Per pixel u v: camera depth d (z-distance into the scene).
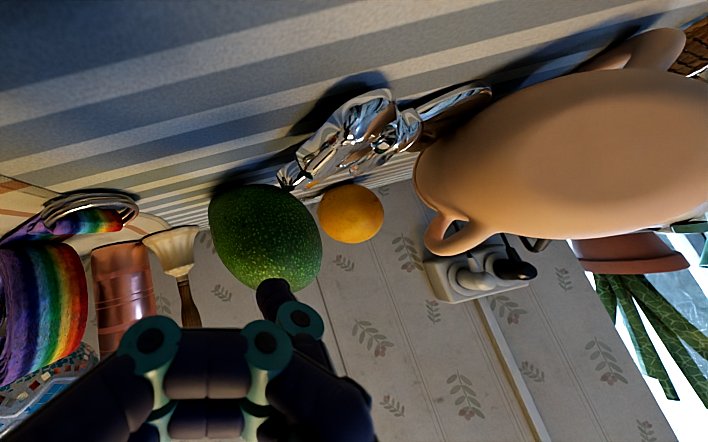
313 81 0.071
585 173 0.075
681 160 0.066
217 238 0.127
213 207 0.148
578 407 0.375
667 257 0.378
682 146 0.065
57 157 0.078
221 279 0.447
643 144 0.069
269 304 0.079
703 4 0.082
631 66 0.080
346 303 0.426
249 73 0.062
